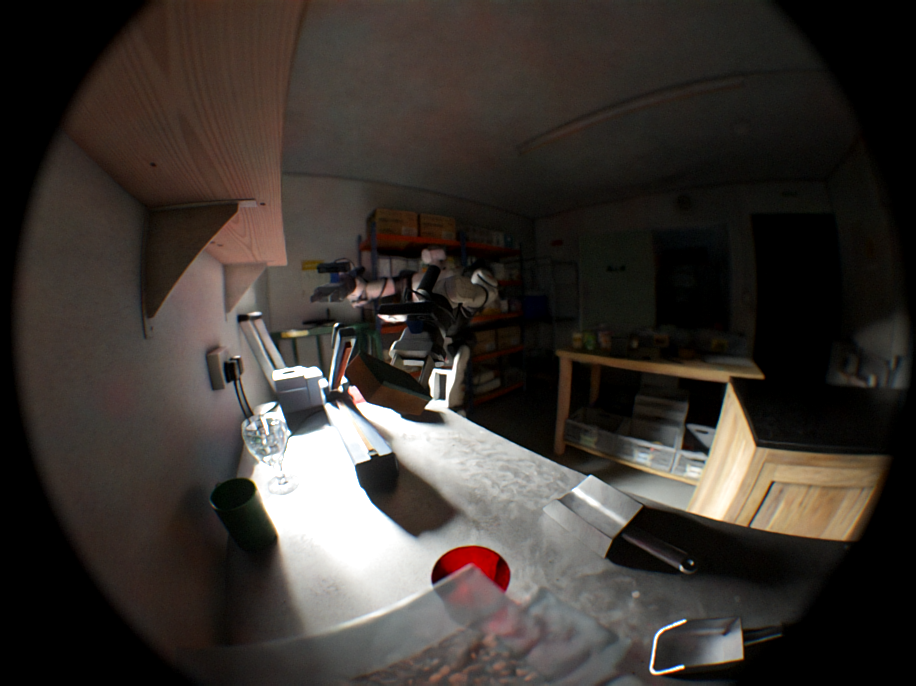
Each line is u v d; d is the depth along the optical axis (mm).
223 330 537
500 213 3360
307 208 1855
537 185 2518
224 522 177
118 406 91
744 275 1593
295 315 1882
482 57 828
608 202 2806
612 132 1363
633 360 1214
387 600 177
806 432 209
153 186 119
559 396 1672
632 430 1484
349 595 174
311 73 748
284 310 1818
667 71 633
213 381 392
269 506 296
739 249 1596
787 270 1219
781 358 1347
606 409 1968
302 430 591
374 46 688
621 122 1219
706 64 450
